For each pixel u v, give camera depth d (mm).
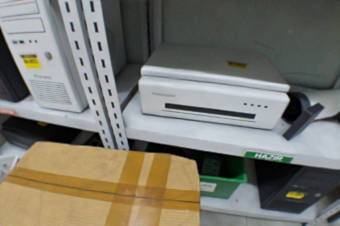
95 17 294
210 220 779
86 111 529
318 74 707
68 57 419
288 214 709
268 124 478
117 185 387
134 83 676
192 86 441
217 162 888
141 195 374
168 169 431
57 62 399
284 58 697
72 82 449
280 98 423
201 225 760
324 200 850
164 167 435
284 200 639
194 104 470
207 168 857
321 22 575
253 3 590
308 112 393
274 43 667
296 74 730
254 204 747
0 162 693
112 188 381
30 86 468
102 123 485
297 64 701
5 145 913
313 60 674
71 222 316
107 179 397
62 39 386
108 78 379
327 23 571
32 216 314
